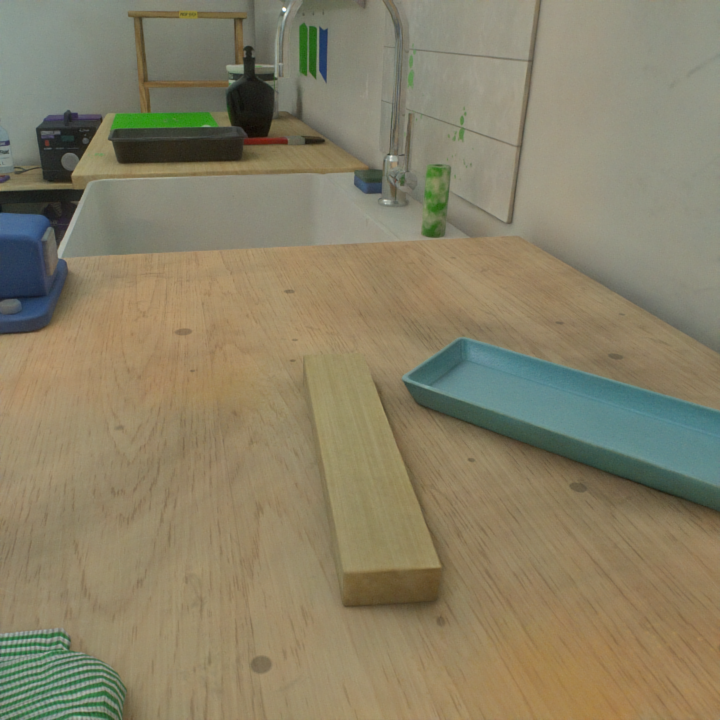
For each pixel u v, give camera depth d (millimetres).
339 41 1723
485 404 465
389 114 1356
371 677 275
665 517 367
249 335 578
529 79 839
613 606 310
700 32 570
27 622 299
